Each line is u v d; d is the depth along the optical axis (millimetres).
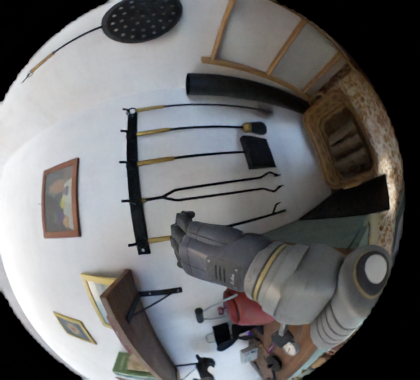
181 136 479
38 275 285
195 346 348
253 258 101
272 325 237
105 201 409
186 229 154
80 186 401
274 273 76
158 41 249
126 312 238
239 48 297
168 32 215
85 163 416
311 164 566
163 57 332
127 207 417
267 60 336
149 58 321
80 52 155
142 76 405
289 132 574
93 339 269
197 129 492
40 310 212
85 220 387
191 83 395
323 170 506
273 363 131
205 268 133
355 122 282
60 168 380
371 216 257
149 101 490
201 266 137
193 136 485
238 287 108
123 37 160
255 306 200
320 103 388
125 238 401
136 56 293
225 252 119
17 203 311
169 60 353
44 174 360
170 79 460
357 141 281
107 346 279
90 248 374
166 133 474
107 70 307
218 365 322
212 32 227
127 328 199
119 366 165
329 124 473
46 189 360
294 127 593
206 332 370
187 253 147
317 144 532
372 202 151
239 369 313
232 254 114
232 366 321
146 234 404
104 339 290
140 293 370
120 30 128
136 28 144
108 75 333
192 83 395
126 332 185
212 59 343
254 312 195
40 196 358
